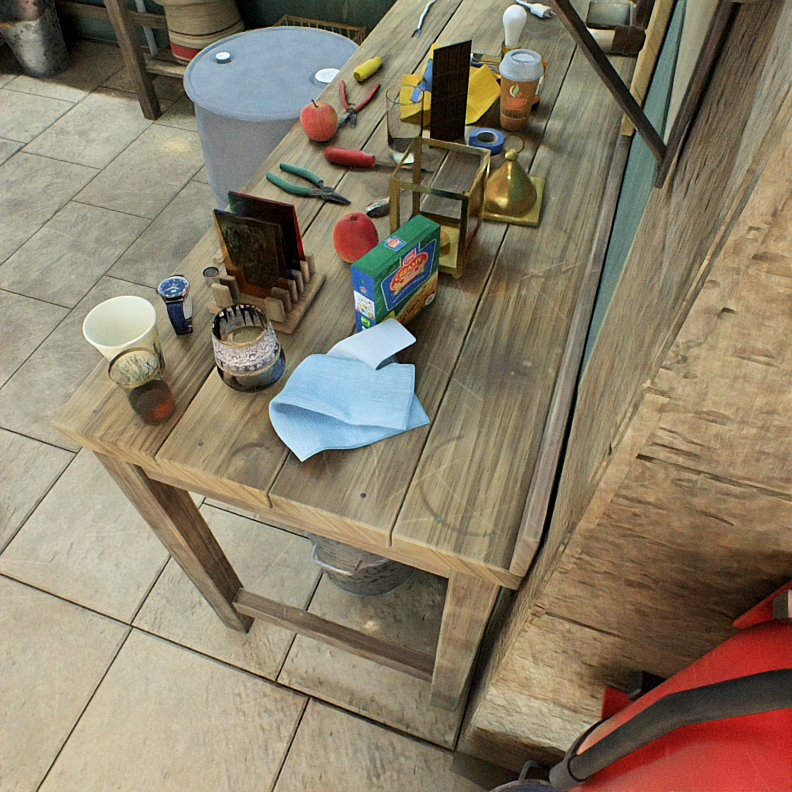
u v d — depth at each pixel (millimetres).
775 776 276
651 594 456
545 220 1002
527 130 1159
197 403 788
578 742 583
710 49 324
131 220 2356
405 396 775
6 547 1586
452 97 1066
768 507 337
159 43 3129
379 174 1078
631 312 405
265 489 716
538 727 896
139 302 768
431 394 796
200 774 1286
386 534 686
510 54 1077
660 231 378
